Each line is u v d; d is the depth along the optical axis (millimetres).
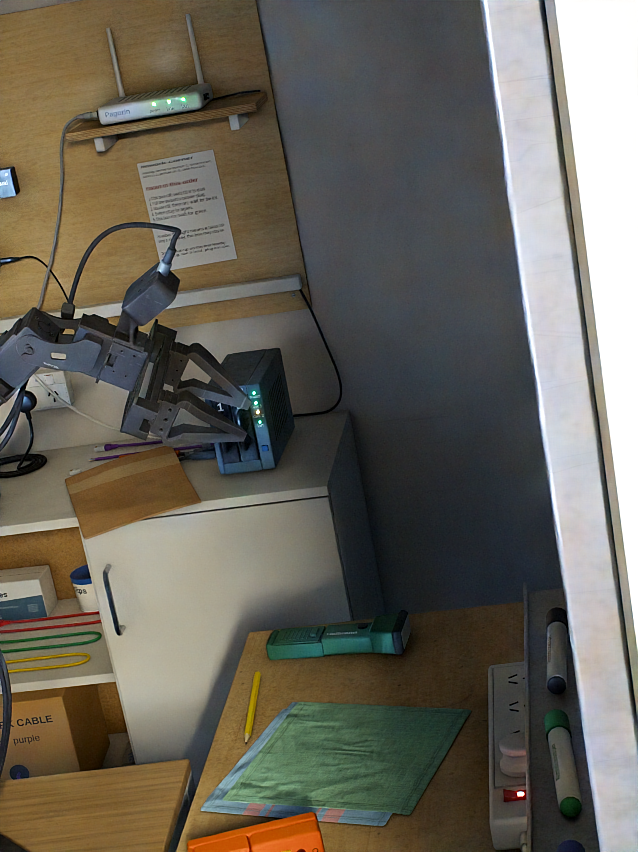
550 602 1580
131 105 2914
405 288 3120
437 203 3060
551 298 439
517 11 415
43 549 3361
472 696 1753
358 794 1599
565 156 400
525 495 3233
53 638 3215
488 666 1811
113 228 1510
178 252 3132
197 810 1631
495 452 3210
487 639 1873
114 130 2928
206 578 2903
